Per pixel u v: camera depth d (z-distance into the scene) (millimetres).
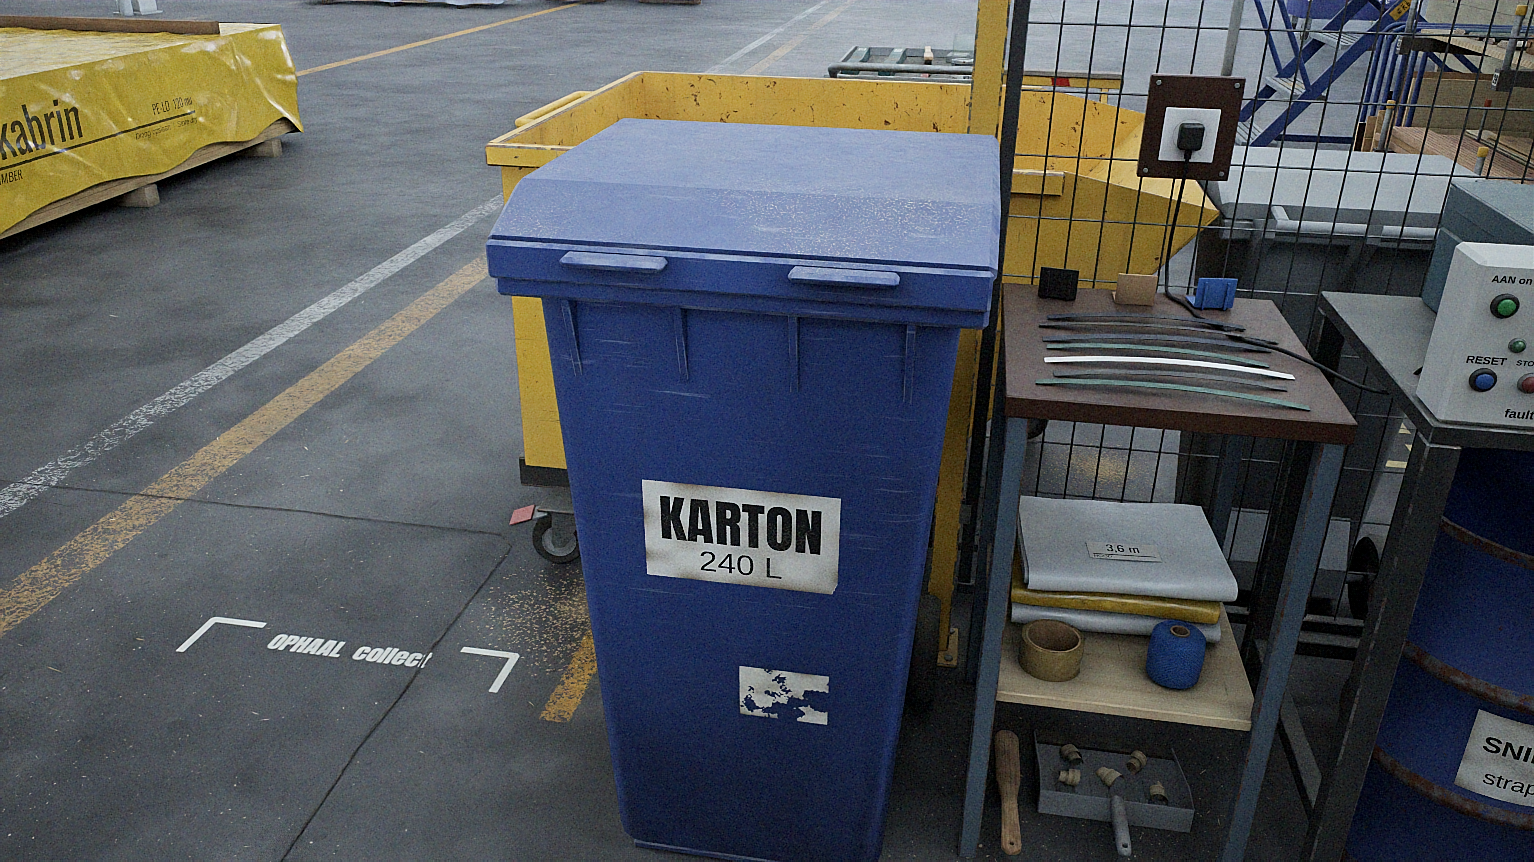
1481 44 4229
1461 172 2173
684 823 1777
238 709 2127
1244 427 1446
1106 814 1891
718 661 1613
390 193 5763
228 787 1942
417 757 2015
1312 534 1494
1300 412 1448
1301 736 1810
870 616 1529
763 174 1442
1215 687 1714
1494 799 1616
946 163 1516
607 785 1958
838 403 1390
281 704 2141
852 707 1608
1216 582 1754
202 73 5844
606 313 1389
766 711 1640
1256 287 2177
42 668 2230
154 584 2504
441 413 3344
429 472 3004
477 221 5295
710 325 1372
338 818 1881
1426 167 2210
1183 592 1758
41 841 1827
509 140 2217
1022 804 1931
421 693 2176
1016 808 1837
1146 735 2095
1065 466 3086
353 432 3219
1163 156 1825
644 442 1465
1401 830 1721
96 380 3533
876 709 1605
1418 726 1660
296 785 1948
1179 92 1783
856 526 1467
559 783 1961
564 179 1402
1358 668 1525
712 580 1547
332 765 1994
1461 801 1637
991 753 2045
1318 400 1483
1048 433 3275
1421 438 1388
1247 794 1676
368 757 2014
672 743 1702
